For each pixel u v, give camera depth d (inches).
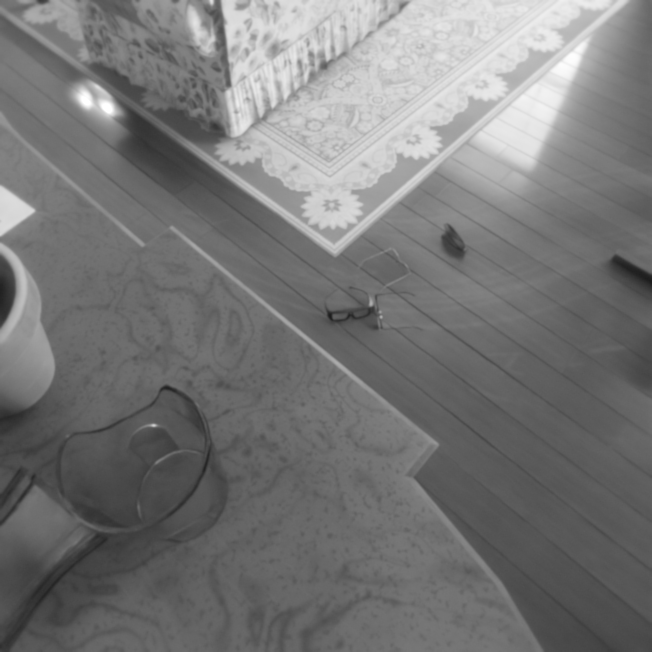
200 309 15.98
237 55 76.03
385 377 63.40
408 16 105.34
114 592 11.93
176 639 11.45
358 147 84.75
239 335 15.50
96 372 14.84
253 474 13.35
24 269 12.08
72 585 12.00
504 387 62.79
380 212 77.31
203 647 11.38
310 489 13.16
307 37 86.79
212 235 75.08
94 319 15.77
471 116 88.99
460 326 67.25
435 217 77.11
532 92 92.85
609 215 77.49
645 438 59.54
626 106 90.93
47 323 15.69
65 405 14.31
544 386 62.88
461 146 85.18
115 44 87.79
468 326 67.26
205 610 11.75
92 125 87.60
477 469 57.58
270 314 15.89
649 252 73.81
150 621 11.63
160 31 71.57
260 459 13.55
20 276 11.85
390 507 12.94
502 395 62.24
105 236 17.49
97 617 11.67
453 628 11.59
